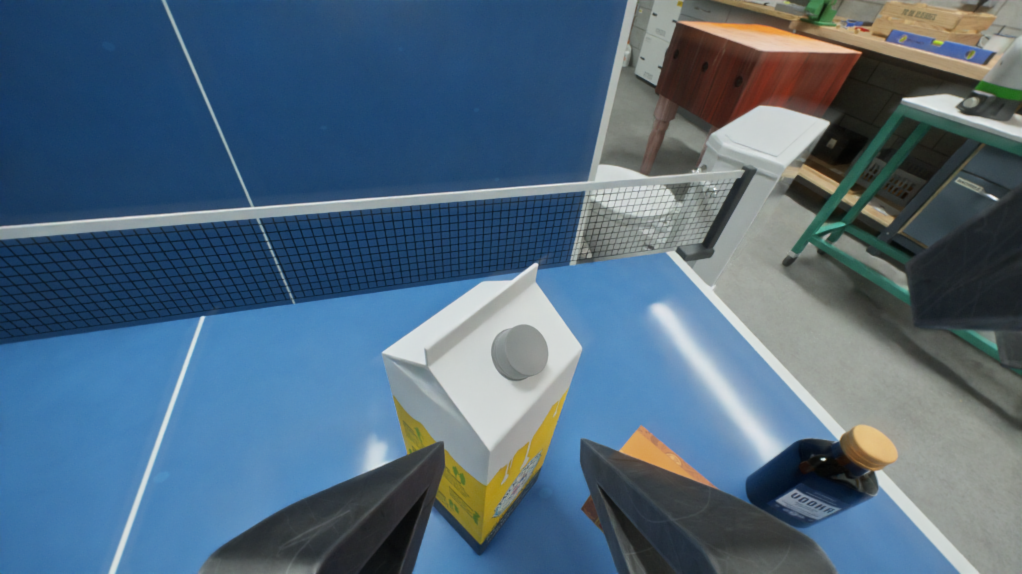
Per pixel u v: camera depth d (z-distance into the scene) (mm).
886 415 1390
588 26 712
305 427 413
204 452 386
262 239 796
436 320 238
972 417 1415
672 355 528
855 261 1724
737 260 2012
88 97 574
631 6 711
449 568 334
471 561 339
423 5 619
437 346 182
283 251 828
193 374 447
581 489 391
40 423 394
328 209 463
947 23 1805
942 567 367
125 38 544
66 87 560
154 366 451
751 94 1815
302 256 849
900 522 393
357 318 529
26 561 314
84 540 327
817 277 1962
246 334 494
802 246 1901
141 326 490
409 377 214
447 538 350
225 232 765
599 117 838
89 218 679
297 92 646
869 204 2209
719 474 414
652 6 4398
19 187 621
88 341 468
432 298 568
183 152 655
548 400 237
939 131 2281
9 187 617
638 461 106
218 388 437
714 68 1921
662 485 89
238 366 460
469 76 708
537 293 235
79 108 579
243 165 695
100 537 330
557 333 233
